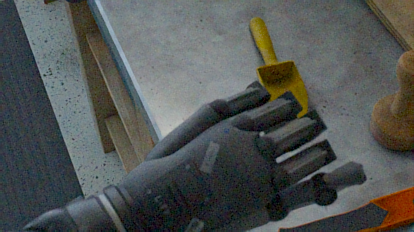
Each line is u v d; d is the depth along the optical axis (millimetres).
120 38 832
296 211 685
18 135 1885
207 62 806
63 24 2141
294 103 503
